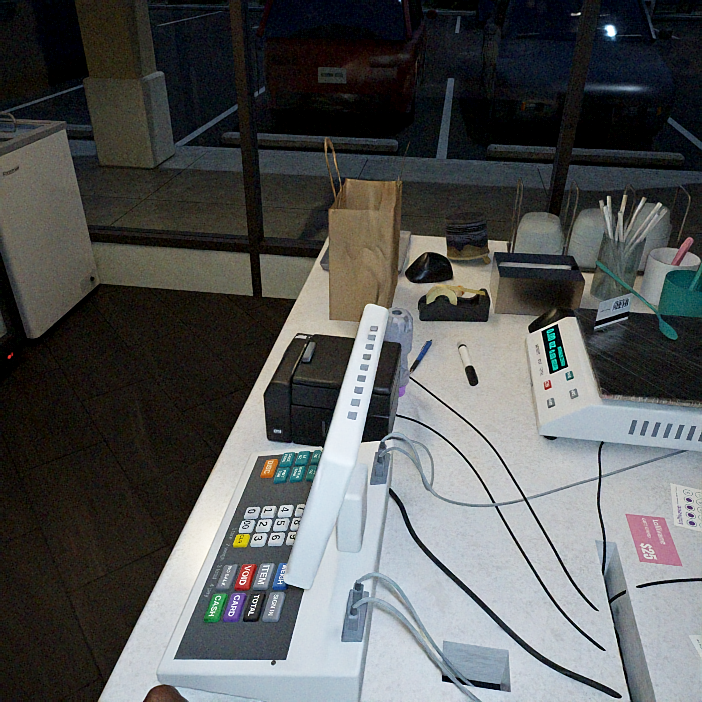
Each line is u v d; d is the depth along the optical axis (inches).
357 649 25.01
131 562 74.96
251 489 35.03
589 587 31.45
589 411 38.79
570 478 38.01
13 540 77.56
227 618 27.64
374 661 28.06
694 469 38.77
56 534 78.42
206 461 89.91
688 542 33.92
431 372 47.56
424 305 54.81
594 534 34.34
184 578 31.70
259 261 128.82
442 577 31.88
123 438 94.02
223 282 133.00
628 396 37.95
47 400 101.84
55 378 107.12
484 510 35.76
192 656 26.58
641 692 28.39
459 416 42.89
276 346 50.53
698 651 28.57
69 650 65.42
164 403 101.42
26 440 93.46
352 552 29.29
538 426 40.43
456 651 29.23
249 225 124.93
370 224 49.45
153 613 30.01
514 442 40.78
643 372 40.00
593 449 40.27
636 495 36.85
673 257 57.95
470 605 30.52
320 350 40.06
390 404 37.33
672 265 54.43
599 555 34.58
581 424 39.39
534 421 42.64
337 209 49.05
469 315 53.74
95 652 65.24
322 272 62.37
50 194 114.67
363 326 27.73
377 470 32.82
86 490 84.87
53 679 62.80
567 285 53.34
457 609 30.33
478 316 53.78
